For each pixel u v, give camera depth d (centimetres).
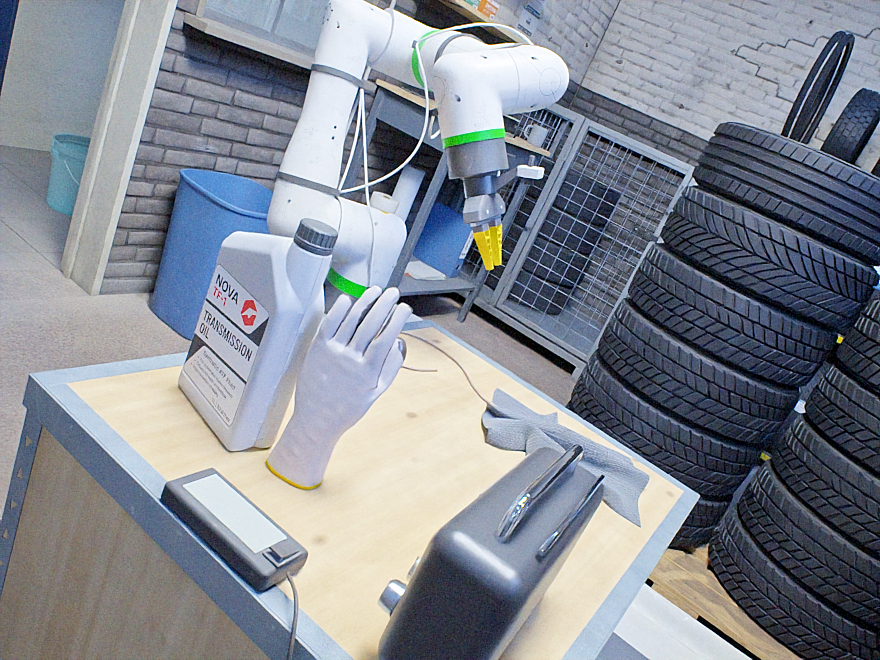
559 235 409.2
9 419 170.0
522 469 65.4
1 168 311.0
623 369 213.3
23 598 78.7
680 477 209.4
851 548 184.2
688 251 201.2
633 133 447.5
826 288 187.6
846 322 197.9
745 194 190.3
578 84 459.8
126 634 69.2
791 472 200.7
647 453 209.0
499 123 111.7
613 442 123.4
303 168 140.5
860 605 184.3
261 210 261.7
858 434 185.1
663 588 201.2
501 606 49.6
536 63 112.6
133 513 65.9
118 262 244.0
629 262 456.3
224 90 241.3
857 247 184.3
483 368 129.8
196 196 228.4
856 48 381.9
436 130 289.8
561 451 102.2
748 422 202.2
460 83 108.2
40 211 287.1
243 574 59.5
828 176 179.4
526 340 408.2
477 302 400.5
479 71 108.5
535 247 410.8
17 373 187.1
